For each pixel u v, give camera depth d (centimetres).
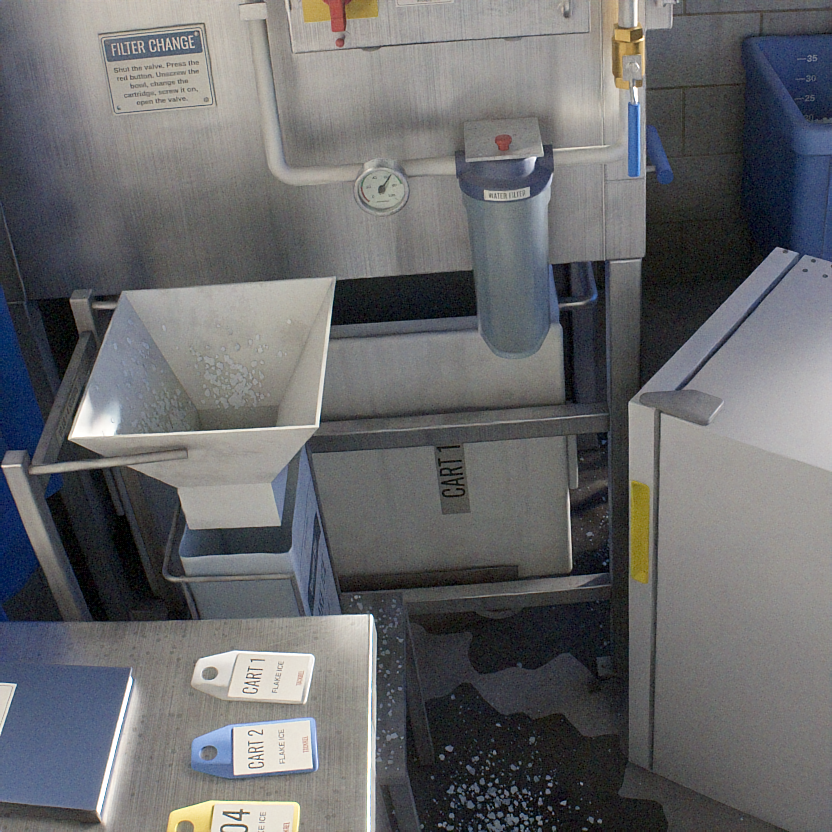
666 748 198.5
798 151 265.5
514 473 206.8
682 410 161.7
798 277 191.8
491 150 157.7
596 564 254.0
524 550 216.2
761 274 192.8
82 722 110.7
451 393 196.9
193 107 159.4
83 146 160.5
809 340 176.7
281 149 155.8
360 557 212.9
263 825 103.1
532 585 214.4
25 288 170.2
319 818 104.5
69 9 150.6
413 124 165.1
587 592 214.5
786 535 160.3
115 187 164.2
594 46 162.6
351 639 125.1
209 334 152.2
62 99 156.7
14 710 111.1
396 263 175.5
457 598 211.8
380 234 172.9
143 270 171.2
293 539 144.7
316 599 156.7
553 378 197.7
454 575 216.1
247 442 129.2
